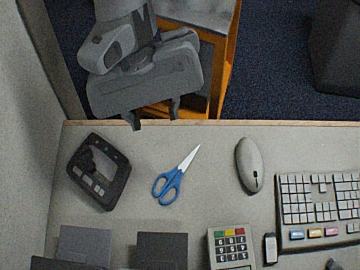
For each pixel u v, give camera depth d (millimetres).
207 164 649
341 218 554
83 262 464
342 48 1327
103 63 384
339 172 613
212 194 620
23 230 493
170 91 487
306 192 590
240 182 628
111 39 385
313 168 633
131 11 384
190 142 672
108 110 498
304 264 544
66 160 662
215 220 596
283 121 687
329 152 648
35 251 535
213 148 664
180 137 678
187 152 662
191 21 876
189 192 624
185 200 617
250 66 1706
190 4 909
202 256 566
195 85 483
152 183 634
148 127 691
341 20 1237
